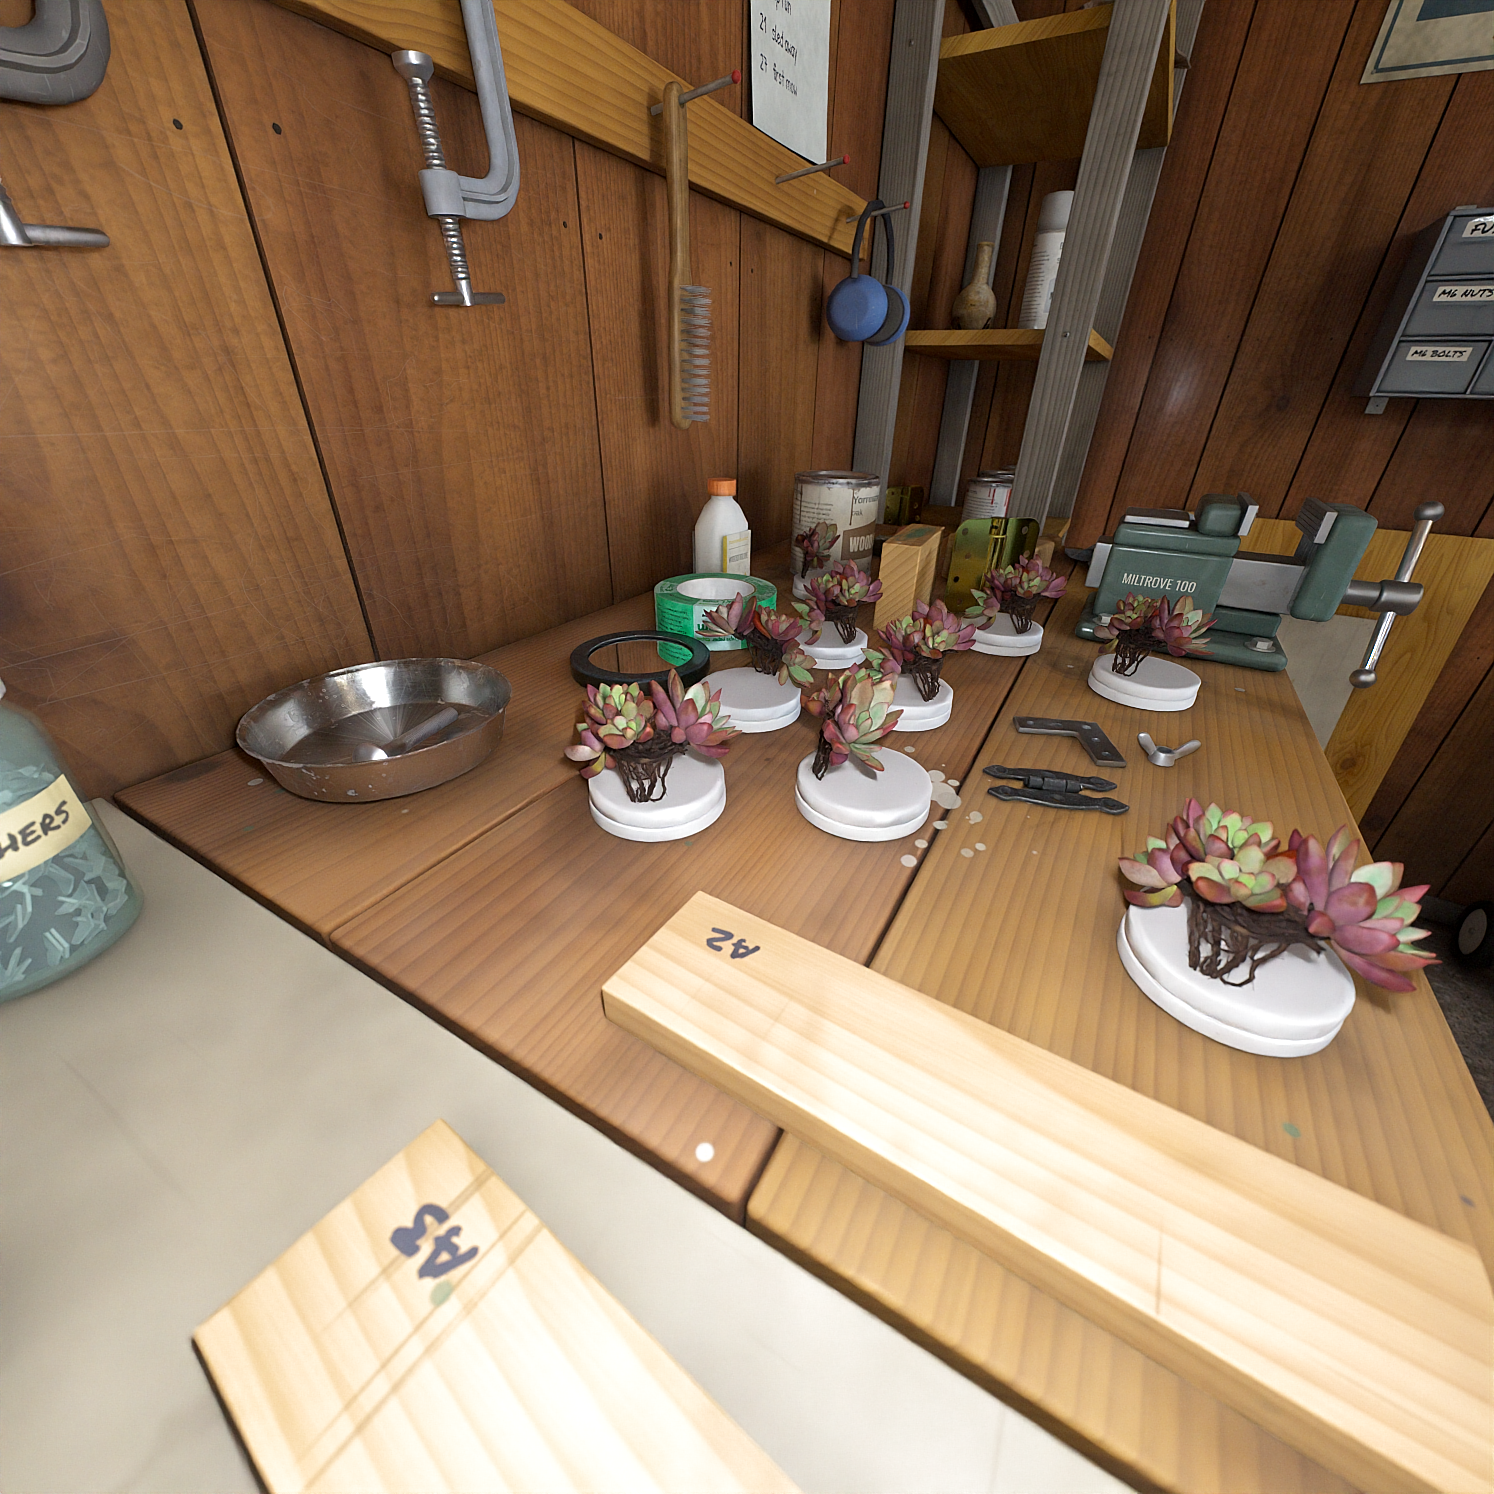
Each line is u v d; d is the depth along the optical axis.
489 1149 0.206
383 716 0.442
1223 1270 0.166
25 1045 0.234
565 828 0.355
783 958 0.254
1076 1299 0.170
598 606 0.706
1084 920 0.302
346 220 0.407
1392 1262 0.169
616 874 0.323
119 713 0.374
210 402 0.373
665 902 0.306
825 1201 0.195
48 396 0.318
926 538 0.639
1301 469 1.389
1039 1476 0.147
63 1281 0.174
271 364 0.393
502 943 0.282
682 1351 0.164
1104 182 0.885
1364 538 0.532
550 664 0.561
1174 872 0.261
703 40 0.625
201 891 0.306
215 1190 0.194
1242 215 1.275
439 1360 0.147
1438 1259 0.169
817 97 0.805
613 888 0.314
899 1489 0.144
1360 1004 0.264
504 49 0.444
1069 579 0.865
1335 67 1.145
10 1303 0.169
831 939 0.288
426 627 0.531
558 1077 0.228
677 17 0.591
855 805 0.347
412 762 0.348
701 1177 0.201
